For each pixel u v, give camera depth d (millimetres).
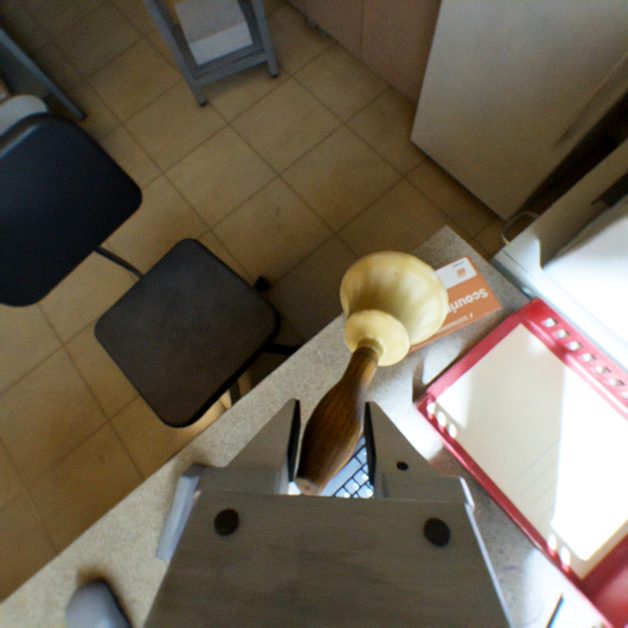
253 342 900
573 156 1111
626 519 481
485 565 75
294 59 1710
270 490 105
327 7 1495
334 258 1428
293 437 137
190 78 1541
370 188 1492
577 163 1426
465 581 73
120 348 932
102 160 697
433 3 1094
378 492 121
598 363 499
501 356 551
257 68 1719
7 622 530
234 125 1646
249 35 1523
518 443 518
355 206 1477
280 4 1811
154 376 904
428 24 1158
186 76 1527
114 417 1353
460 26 960
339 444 147
